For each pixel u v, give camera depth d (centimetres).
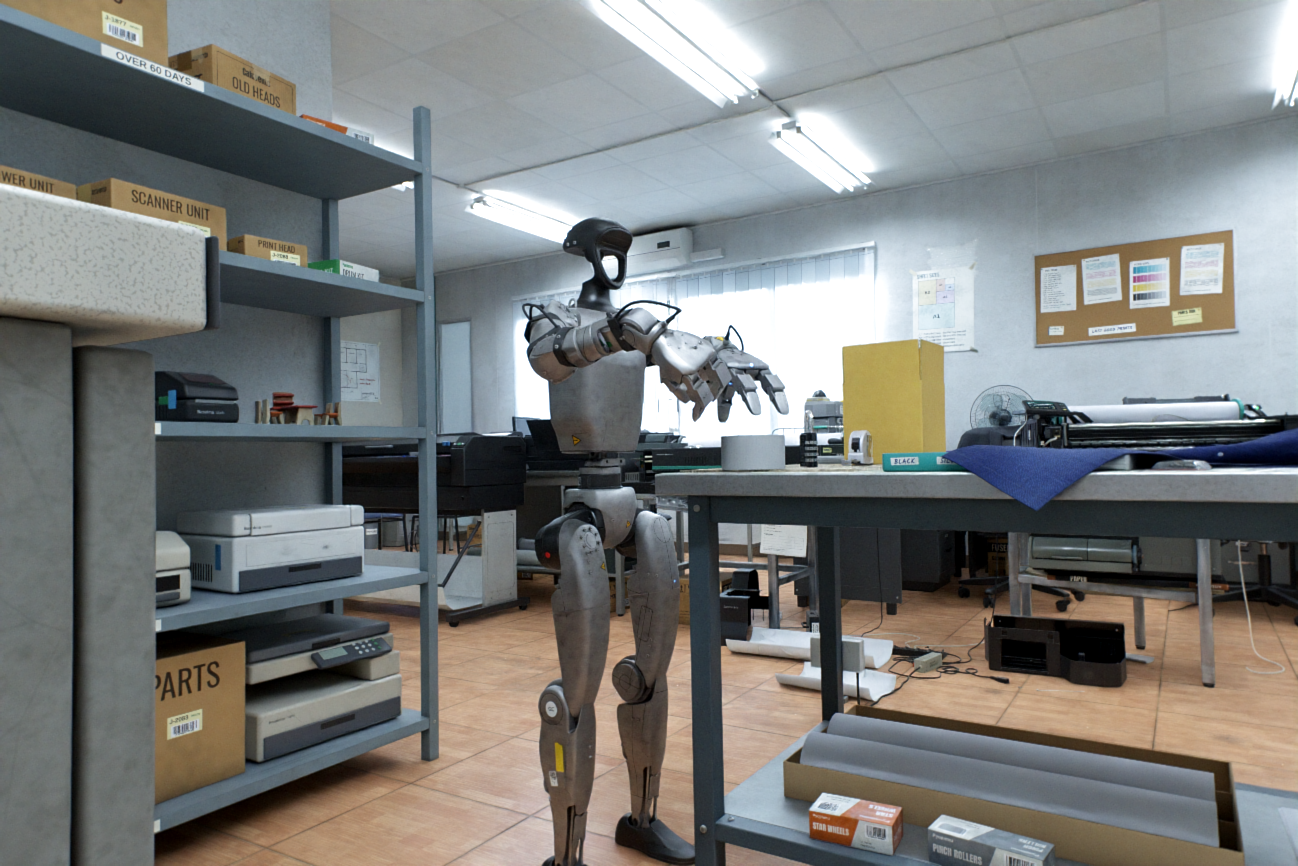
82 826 22.6
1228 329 515.5
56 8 172.4
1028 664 326.5
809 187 615.8
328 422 226.2
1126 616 417.7
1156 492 105.0
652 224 706.1
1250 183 512.1
